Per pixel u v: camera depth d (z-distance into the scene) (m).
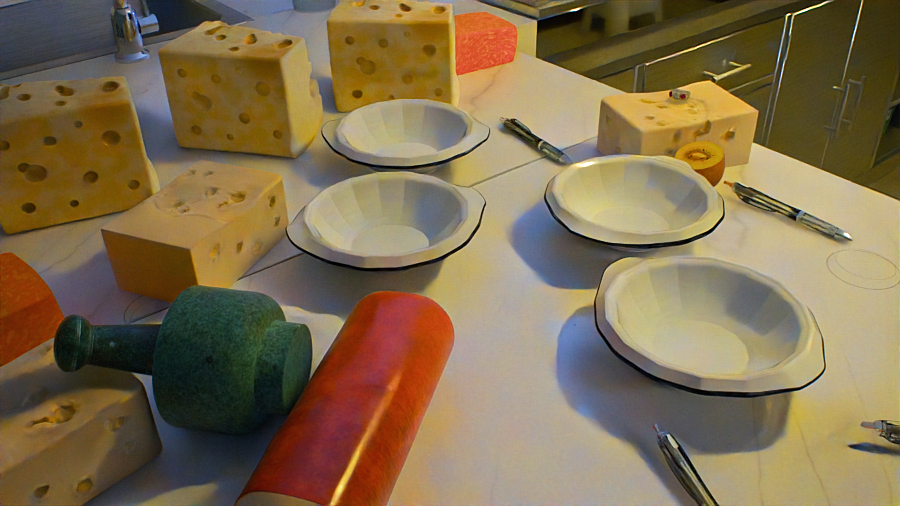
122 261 0.710
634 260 0.683
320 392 0.512
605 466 0.553
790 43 1.950
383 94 1.029
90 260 0.774
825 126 2.248
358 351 0.543
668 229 0.790
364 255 0.692
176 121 0.949
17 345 0.614
